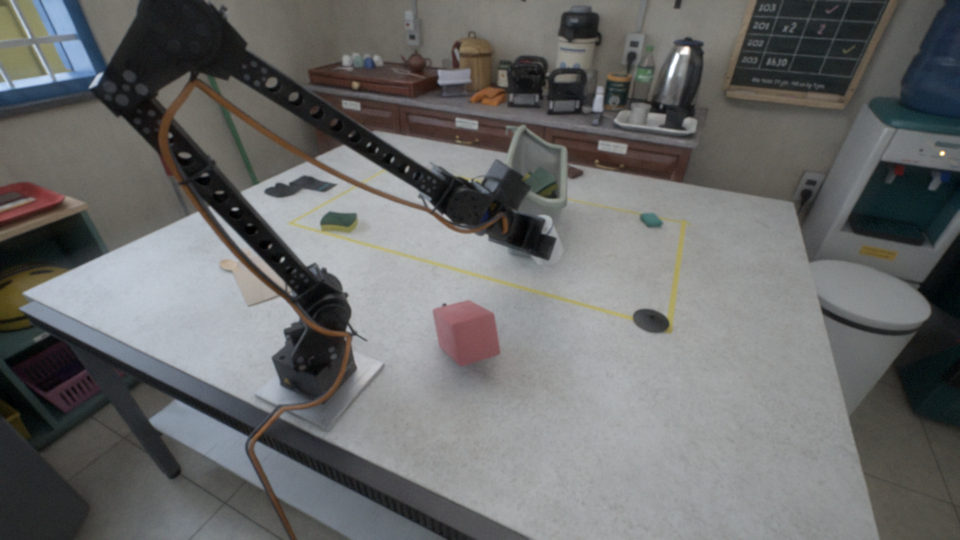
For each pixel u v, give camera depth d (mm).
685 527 582
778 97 1697
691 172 2038
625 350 847
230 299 961
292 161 2467
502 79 2071
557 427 705
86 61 1581
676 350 849
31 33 1435
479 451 669
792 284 1029
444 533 605
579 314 933
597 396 757
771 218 1297
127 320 901
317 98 524
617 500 610
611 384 779
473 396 754
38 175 1512
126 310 927
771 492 622
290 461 1204
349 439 683
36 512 1137
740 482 634
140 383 1713
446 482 629
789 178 1877
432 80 2036
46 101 1461
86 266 1057
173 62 424
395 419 714
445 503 607
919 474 1442
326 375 711
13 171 1453
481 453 666
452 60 2047
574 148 1718
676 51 1642
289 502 1113
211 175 511
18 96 1430
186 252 1112
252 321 903
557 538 569
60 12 1501
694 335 884
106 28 1570
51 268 1437
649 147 1593
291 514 1315
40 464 1156
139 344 846
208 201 524
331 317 667
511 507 601
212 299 960
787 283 1032
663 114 1697
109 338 863
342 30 2458
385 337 869
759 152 1876
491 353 752
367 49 2451
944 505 1359
